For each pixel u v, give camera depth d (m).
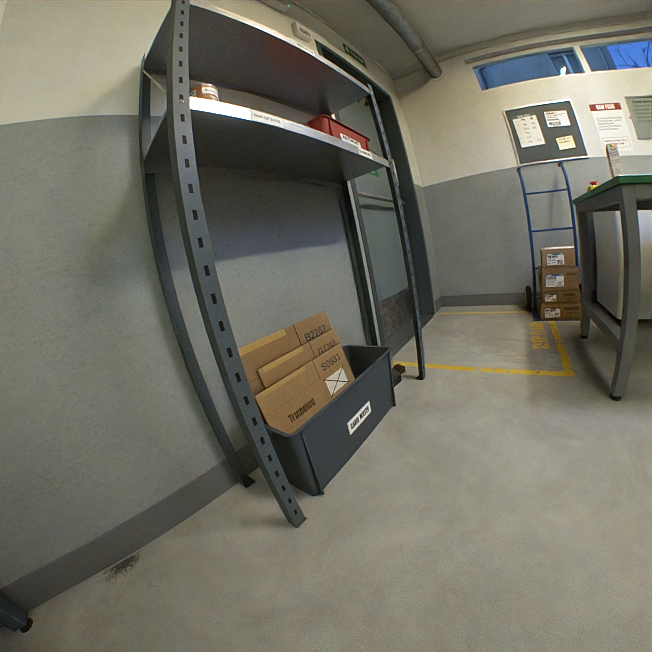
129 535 0.417
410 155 1.962
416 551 0.409
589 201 0.709
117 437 0.462
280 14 0.776
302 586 0.367
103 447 0.430
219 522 0.555
